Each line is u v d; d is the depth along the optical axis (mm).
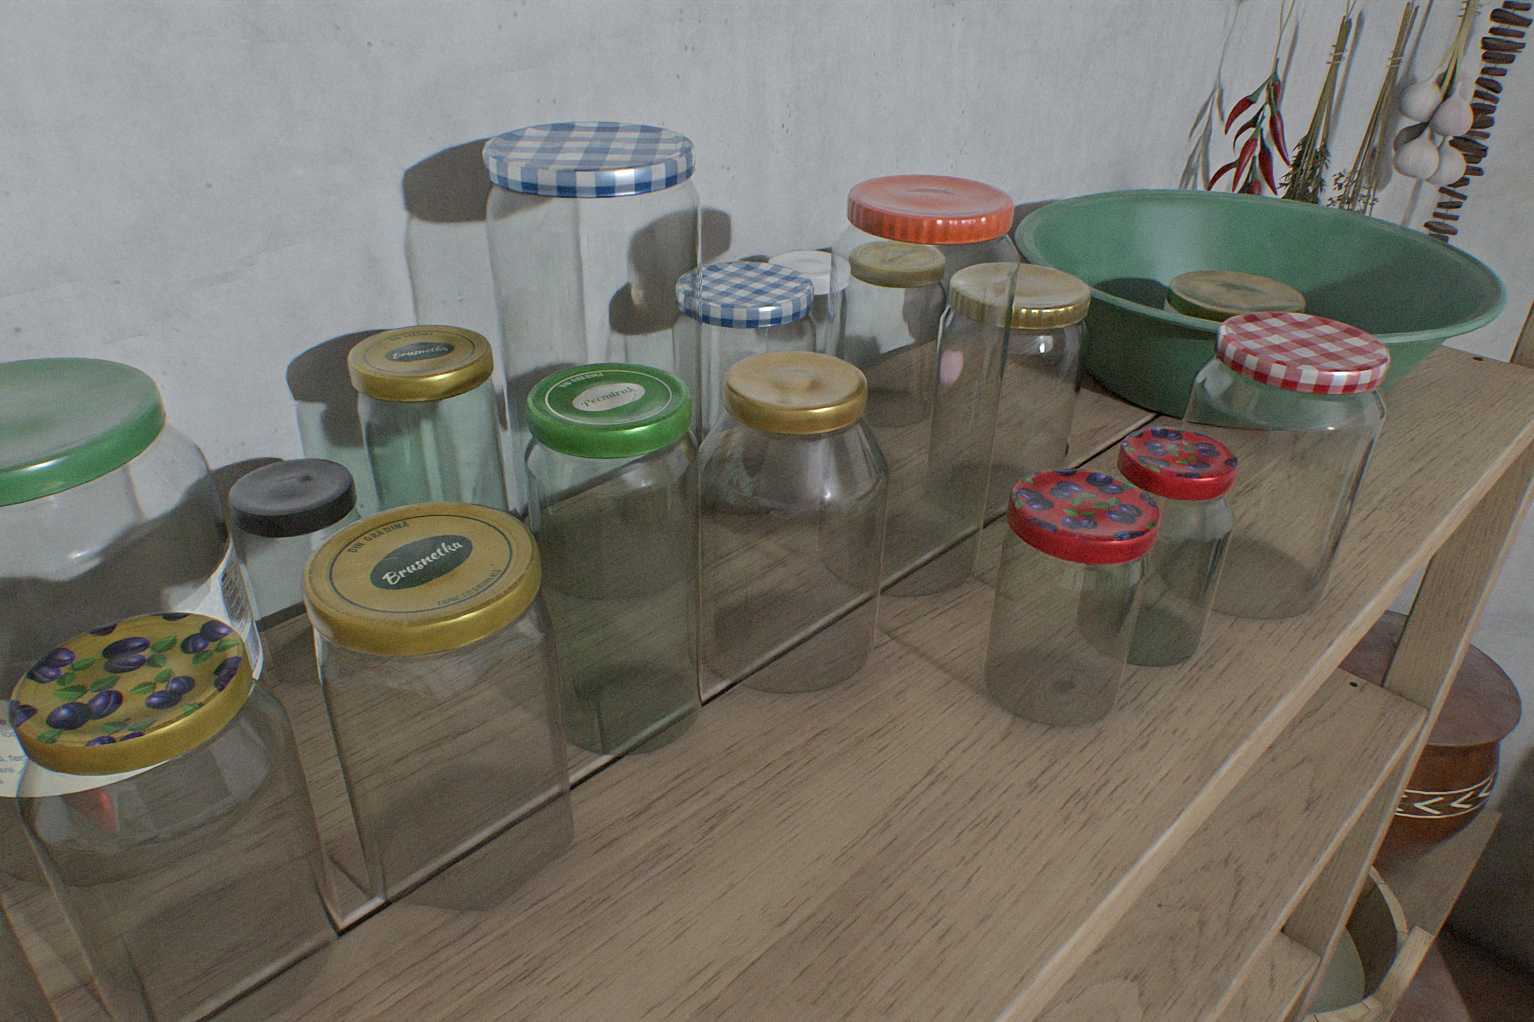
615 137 468
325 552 338
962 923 369
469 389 441
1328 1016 1345
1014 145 827
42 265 404
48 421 333
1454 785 1656
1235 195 837
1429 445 674
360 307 500
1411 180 1597
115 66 395
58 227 402
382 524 354
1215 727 454
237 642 308
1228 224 834
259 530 424
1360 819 1006
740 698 463
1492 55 1451
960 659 488
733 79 605
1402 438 682
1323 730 897
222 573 369
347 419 515
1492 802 2031
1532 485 812
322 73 450
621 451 364
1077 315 536
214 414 469
